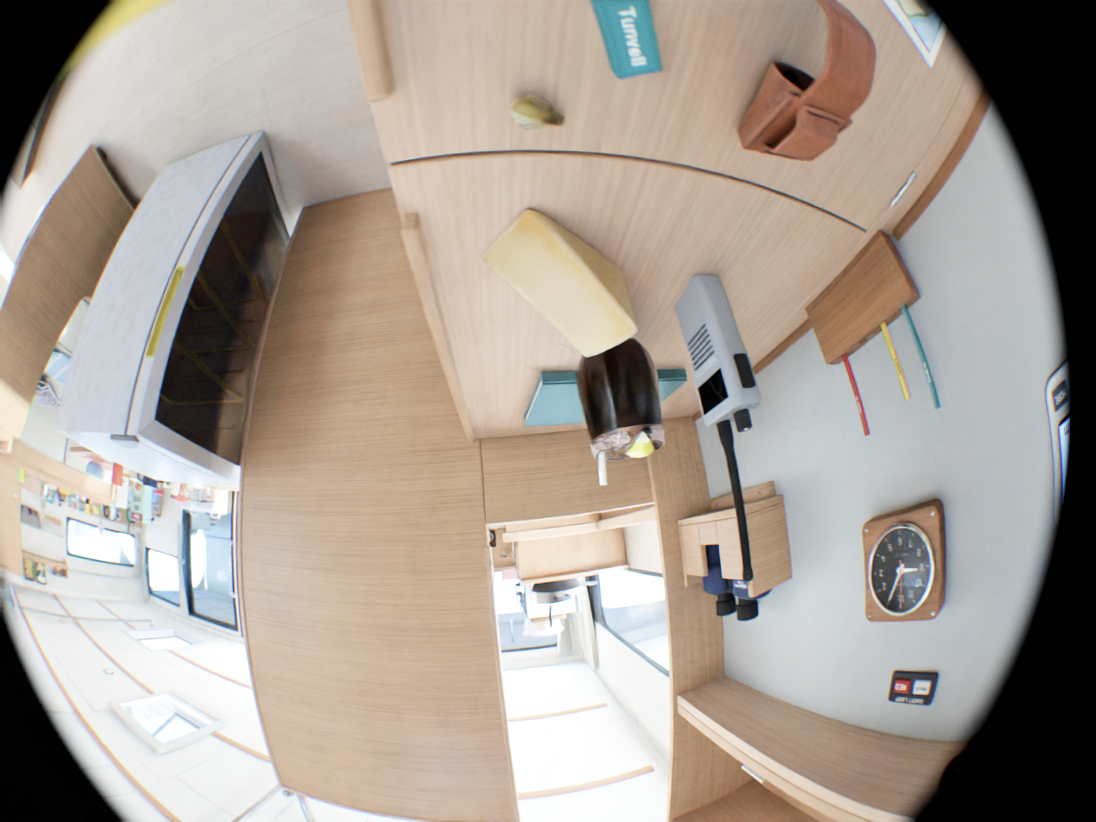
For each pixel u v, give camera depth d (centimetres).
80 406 29.3
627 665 144.6
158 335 39.7
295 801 55.9
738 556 42.6
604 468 33.7
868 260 21.8
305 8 36.9
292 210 94.1
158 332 41.0
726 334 26.3
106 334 35.7
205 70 36.7
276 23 36.9
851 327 26.2
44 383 46.3
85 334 33.2
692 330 30.0
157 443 39.4
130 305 39.4
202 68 35.5
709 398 27.9
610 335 27.7
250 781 54.7
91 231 36.6
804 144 11.0
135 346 37.7
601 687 181.7
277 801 51.1
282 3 32.5
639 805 66.7
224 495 258.5
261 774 62.8
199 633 199.7
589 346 29.6
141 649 105.7
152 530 240.6
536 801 79.5
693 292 29.0
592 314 26.6
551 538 153.7
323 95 62.0
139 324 39.1
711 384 27.5
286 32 40.6
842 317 27.4
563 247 22.8
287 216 92.6
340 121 71.1
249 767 63.3
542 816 70.1
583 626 214.6
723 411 26.1
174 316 43.8
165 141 46.9
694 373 30.4
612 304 25.1
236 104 52.0
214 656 164.8
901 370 20.1
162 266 44.0
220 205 53.3
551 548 152.2
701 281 28.1
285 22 37.9
